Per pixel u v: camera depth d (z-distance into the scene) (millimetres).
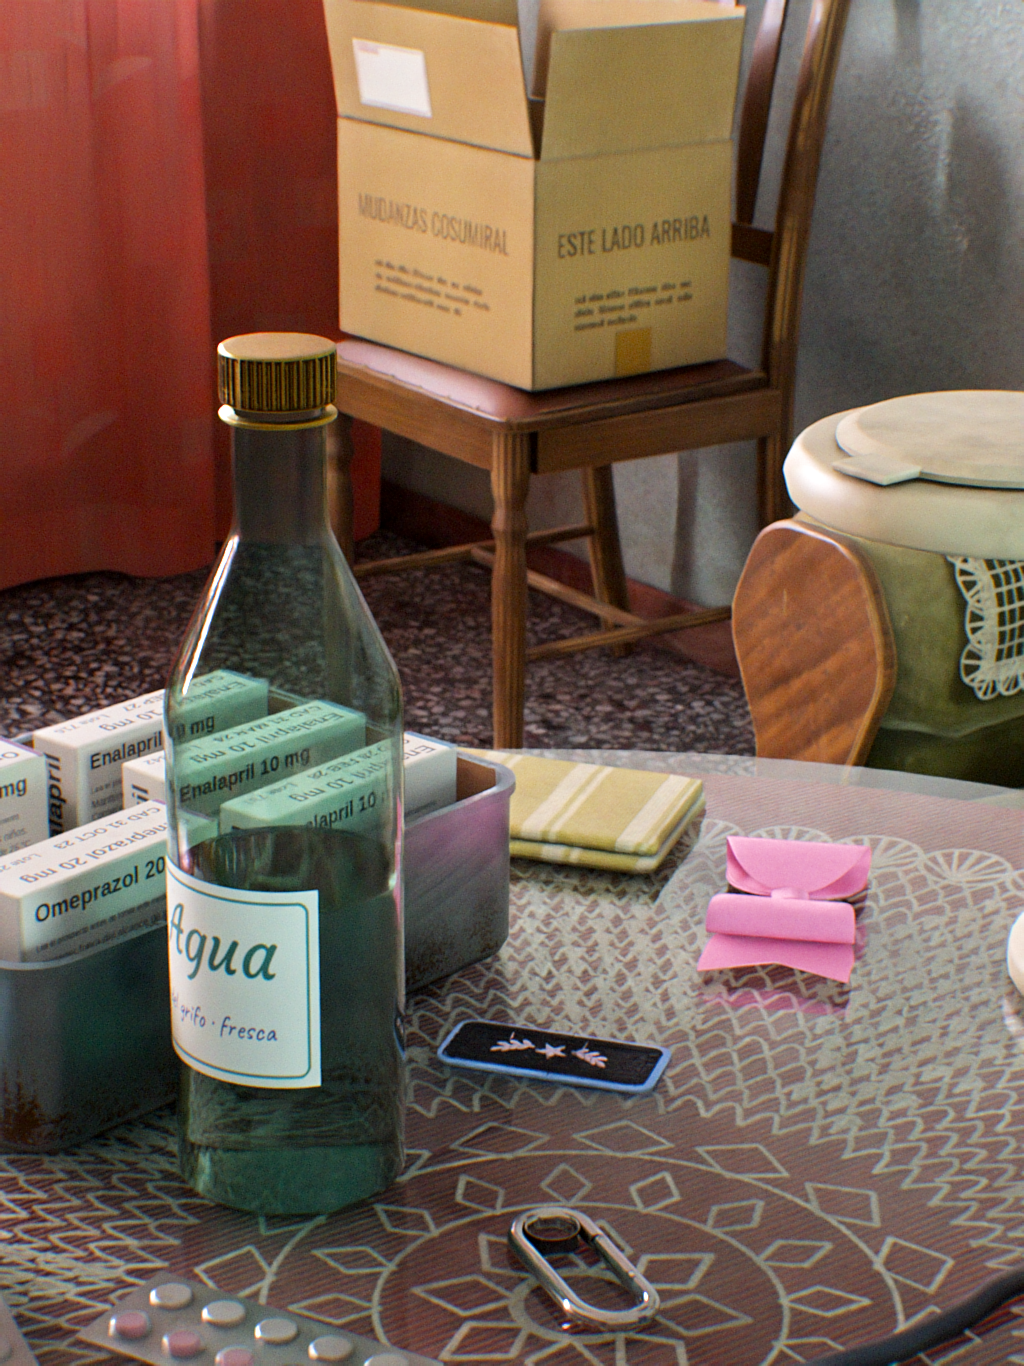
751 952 1088
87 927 960
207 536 3948
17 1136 944
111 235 3783
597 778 1232
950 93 3182
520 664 3183
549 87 2994
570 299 3098
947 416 931
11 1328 850
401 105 3179
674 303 3185
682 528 3707
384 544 4181
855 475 881
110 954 939
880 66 3262
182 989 900
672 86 3090
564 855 1175
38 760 1052
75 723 1100
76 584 3995
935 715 2125
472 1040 1025
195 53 3744
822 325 3422
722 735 3467
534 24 3755
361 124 3256
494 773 1089
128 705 1119
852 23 3285
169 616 3869
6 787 1044
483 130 3075
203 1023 895
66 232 3775
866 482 883
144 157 3739
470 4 3377
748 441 3570
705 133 3145
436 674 3662
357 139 3267
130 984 951
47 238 3766
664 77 3078
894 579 2093
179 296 3809
